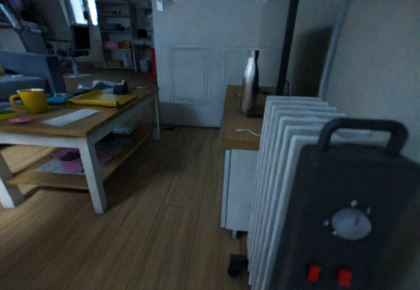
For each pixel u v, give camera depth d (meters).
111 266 0.776
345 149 0.270
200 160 1.479
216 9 1.646
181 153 1.565
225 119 0.891
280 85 0.756
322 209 0.270
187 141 1.756
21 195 1.057
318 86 0.964
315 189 0.259
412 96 0.483
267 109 0.542
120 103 1.135
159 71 1.863
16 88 1.582
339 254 0.298
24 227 0.935
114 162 1.157
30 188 1.164
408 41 0.516
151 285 0.720
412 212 0.468
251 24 1.674
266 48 1.050
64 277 0.745
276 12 0.856
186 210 1.041
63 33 5.684
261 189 0.544
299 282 0.330
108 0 5.263
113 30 5.201
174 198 1.117
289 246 0.310
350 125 0.246
